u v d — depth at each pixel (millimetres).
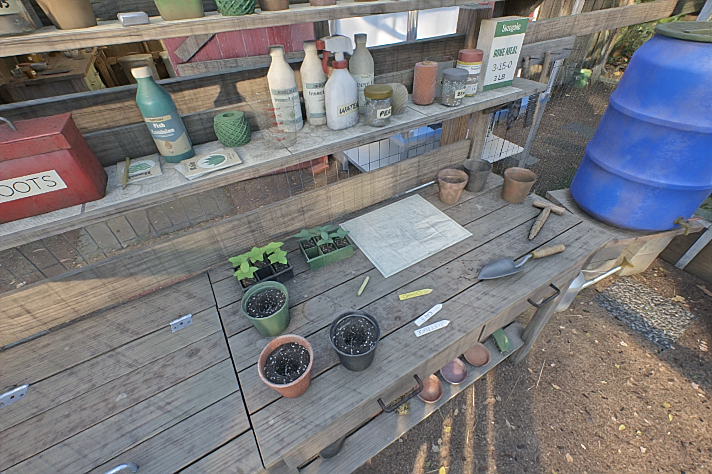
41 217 546
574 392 1454
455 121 1308
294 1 704
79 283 790
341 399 657
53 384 702
